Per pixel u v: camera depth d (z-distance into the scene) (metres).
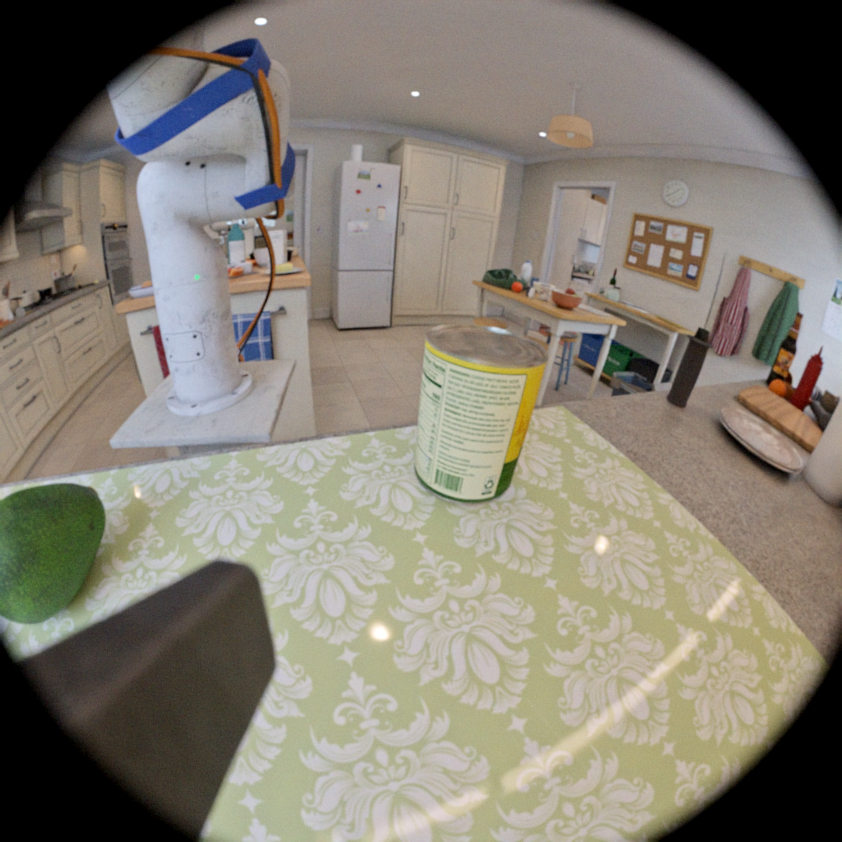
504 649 0.136
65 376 1.582
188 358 0.317
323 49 1.160
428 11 0.807
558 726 0.102
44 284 1.542
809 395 0.503
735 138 1.067
